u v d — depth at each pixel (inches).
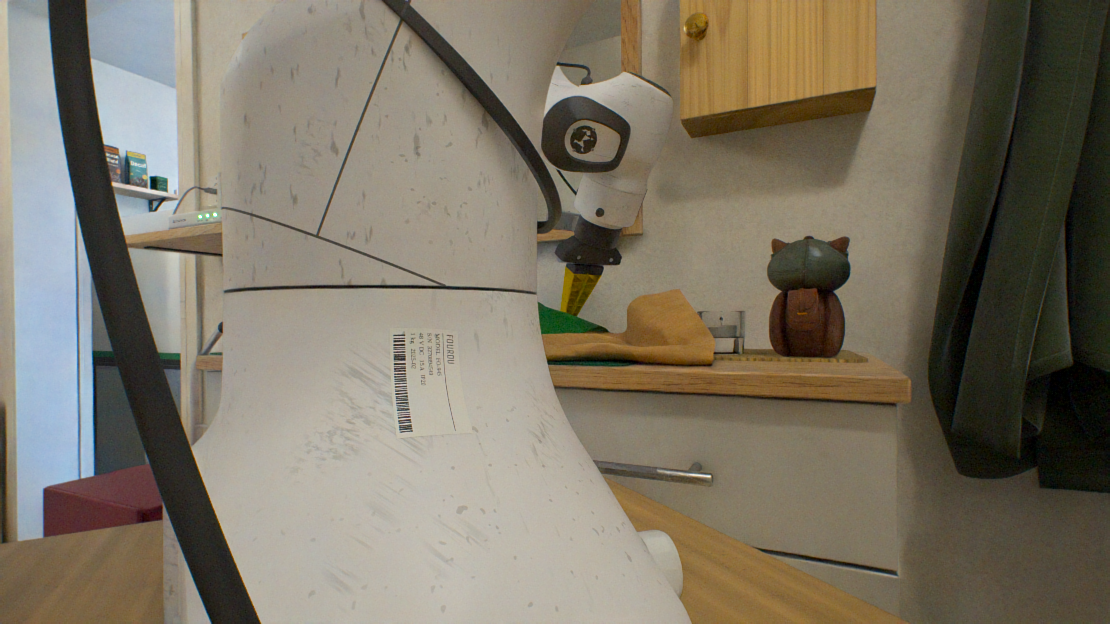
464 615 4.19
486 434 5.70
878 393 17.66
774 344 24.68
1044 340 21.32
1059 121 21.63
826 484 18.76
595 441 22.42
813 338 23.84
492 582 4.44
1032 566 27.53
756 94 29.62
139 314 2.48
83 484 41.49
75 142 2.62
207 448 6.49
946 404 26.82
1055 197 21.35
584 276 31.02
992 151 22.86
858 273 30.65
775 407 19.43
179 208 56.72
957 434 26.74
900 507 29.91
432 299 6.23
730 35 30.18
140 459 114.66
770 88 29.32
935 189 29.08
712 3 30.58
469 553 4.58
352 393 5.70
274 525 4.70
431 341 6.16
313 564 4.36
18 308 72.54
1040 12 22.54
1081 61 21.52
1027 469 26.10
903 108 29.66
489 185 6.70
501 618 4.24
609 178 27.26
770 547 19.56
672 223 35.13
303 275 6.01
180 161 56.55
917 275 29.46
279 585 4.27
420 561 4.44
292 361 5.87
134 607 9.93
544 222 9.14
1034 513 27.47
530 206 7.57
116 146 125.56
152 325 89.21
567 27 8.18
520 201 7.24
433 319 6.22
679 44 34.82
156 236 44.11
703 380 20.05
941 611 29.18
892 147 29.89
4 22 72.27
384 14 6.04
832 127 31.13
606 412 22.20
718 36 30.45
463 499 4.97
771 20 29.27
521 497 5.20
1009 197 22.88
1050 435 25.06
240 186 6.36
